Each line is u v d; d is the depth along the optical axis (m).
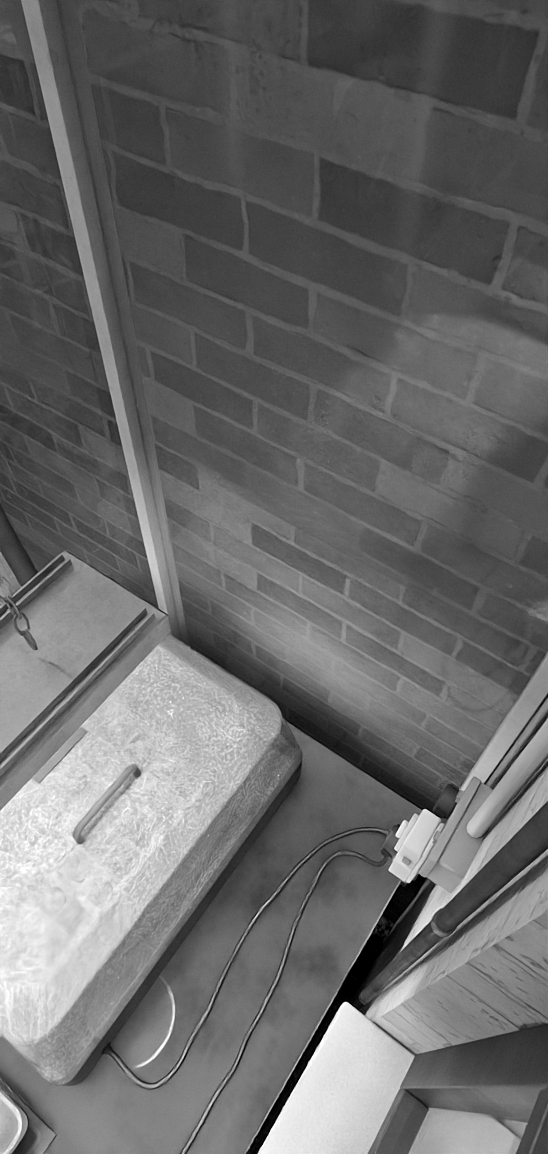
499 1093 0.472
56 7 0.580
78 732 0.914
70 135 0.649
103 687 0.547
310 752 1.155
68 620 0.576
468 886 0.465
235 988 0.955
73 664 0.552
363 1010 1.113
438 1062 0.677
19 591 0.582
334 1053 0.823
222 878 0.996
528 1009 0.444
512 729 0.881
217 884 0.987
